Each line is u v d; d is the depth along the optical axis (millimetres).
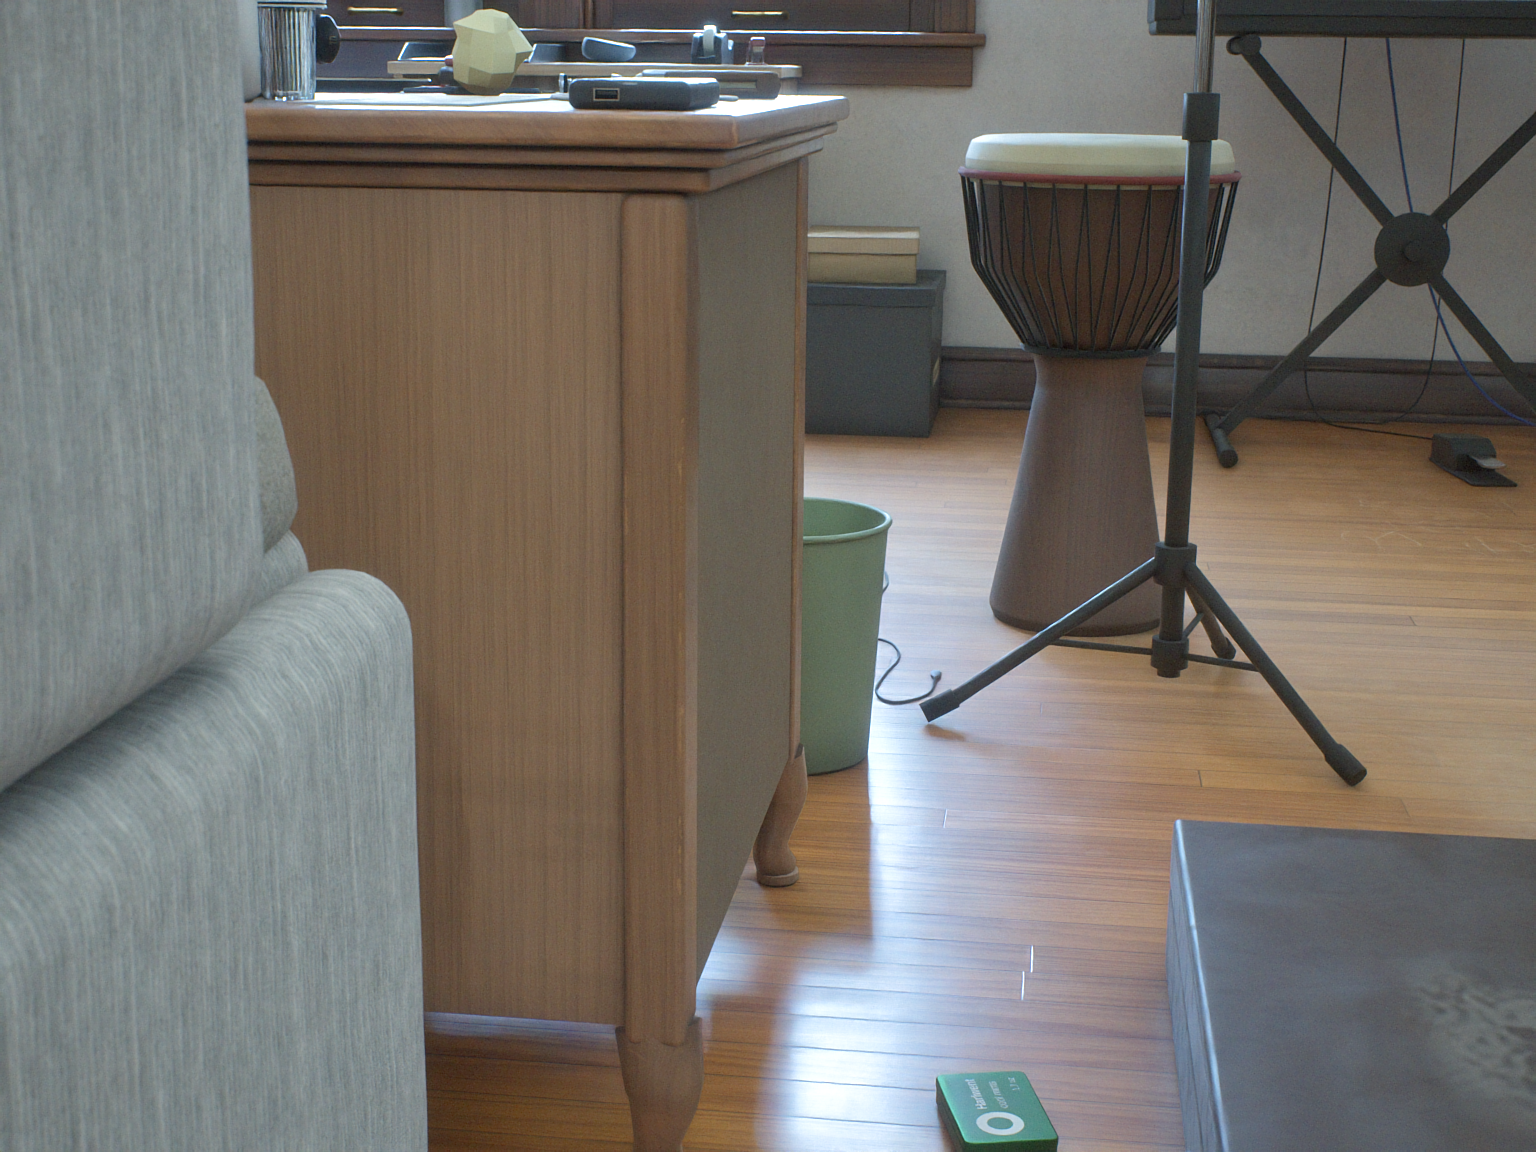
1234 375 4197
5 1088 603
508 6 4281
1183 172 2416
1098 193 2417
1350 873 1499
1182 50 4083
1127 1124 1398
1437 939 1387
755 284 1437
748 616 1472
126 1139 684
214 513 744
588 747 1220
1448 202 3751
